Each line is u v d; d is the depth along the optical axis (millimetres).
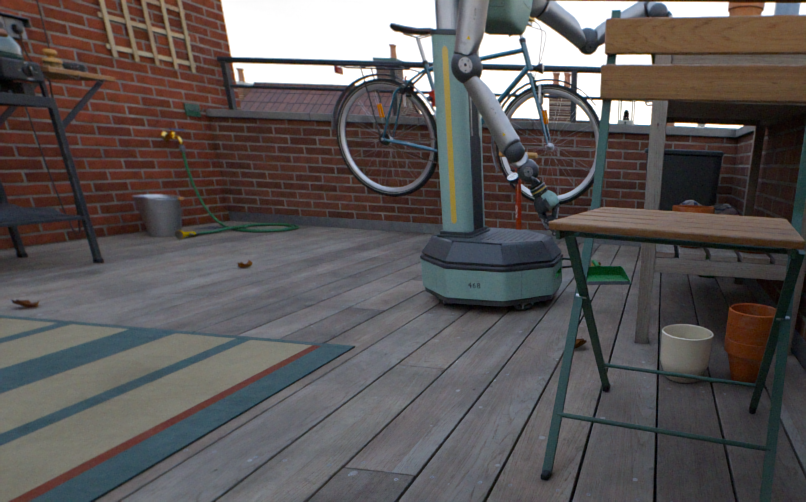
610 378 1414
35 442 988
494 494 906
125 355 1406
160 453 972
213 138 3820
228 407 1153
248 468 947
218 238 3250
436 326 1776
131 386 1231
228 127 3777
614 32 990
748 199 2486
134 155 3260
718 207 2185
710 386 1394
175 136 3431
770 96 940
